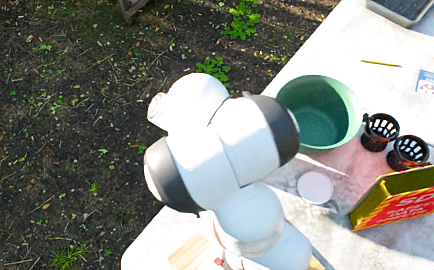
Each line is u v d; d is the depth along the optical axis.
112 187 2.019
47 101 2.284
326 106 1.311
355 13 1.565
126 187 2.019
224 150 0.501
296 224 1.161
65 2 2.675
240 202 0.523
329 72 1.427
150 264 1.114
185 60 2.410
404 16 1.550
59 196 1.997
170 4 2.645
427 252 1.114
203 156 0.483
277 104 0.510
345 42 1.494
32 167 2.082
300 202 1.193
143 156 2.099
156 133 2.167
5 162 2.099
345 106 1.241
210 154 0.483
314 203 1.183
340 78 1.413
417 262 1.102
